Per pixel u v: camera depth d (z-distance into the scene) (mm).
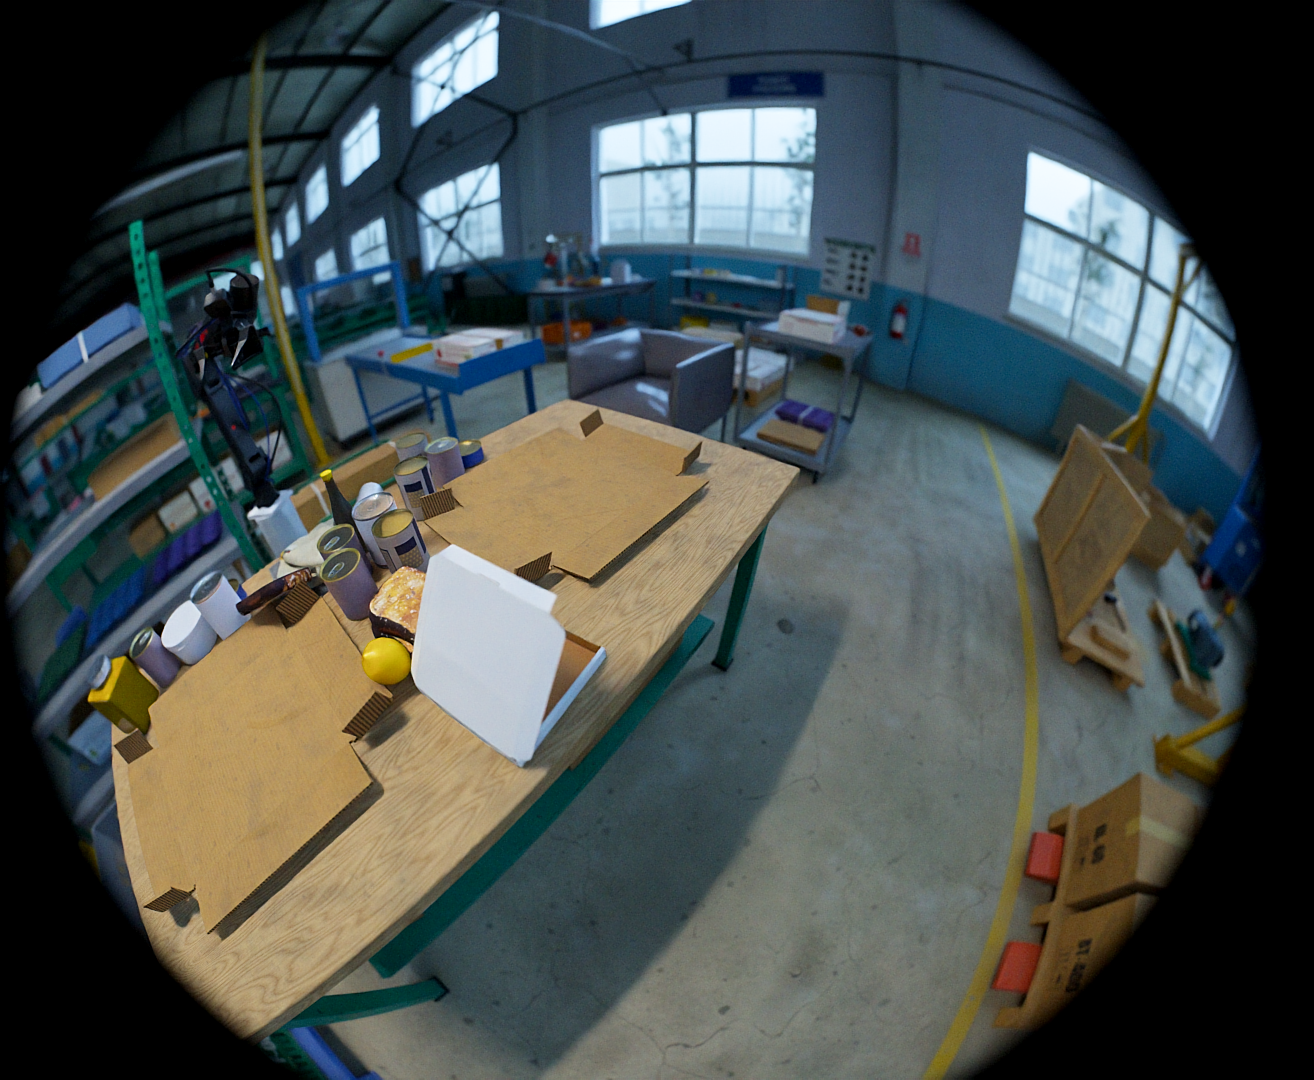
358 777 349
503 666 392
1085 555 1193
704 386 1965
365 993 330
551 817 845
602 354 2117
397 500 811
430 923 594
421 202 7105
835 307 2030
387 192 7000
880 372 4068
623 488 820
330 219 9313
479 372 1684
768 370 3255
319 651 488
